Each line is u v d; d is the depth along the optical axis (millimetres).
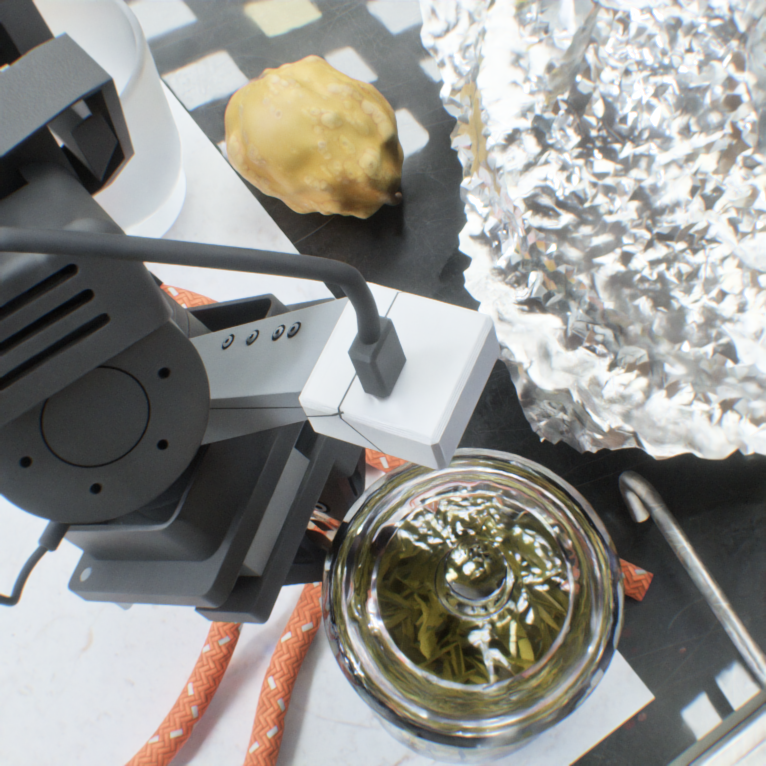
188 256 273
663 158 498
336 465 435
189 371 334
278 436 417
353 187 571
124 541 413
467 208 528
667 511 517
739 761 493
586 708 534
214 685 529
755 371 482
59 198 316
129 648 547
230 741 534
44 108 329
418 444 316
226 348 376
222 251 275
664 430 493
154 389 332
